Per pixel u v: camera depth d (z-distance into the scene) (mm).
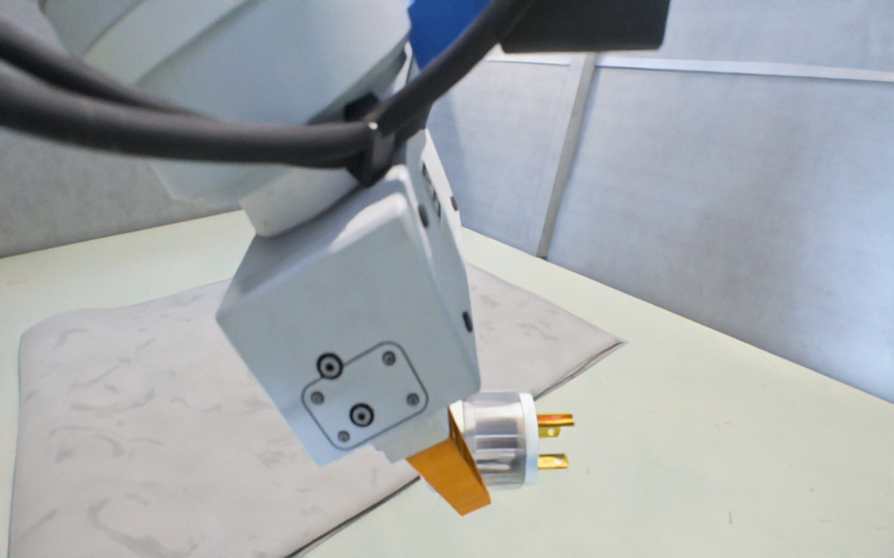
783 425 416
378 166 141
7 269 703
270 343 139
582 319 571
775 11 556
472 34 120
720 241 575
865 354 467
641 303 618
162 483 347
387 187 137
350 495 344
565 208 741
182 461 370
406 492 353
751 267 548
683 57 630
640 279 643
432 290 135
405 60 154
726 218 573
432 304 136
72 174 775
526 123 815
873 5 488
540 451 390
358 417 152
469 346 153
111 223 826
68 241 791
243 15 110
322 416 152
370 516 334
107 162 802
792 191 526
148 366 483
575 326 557
